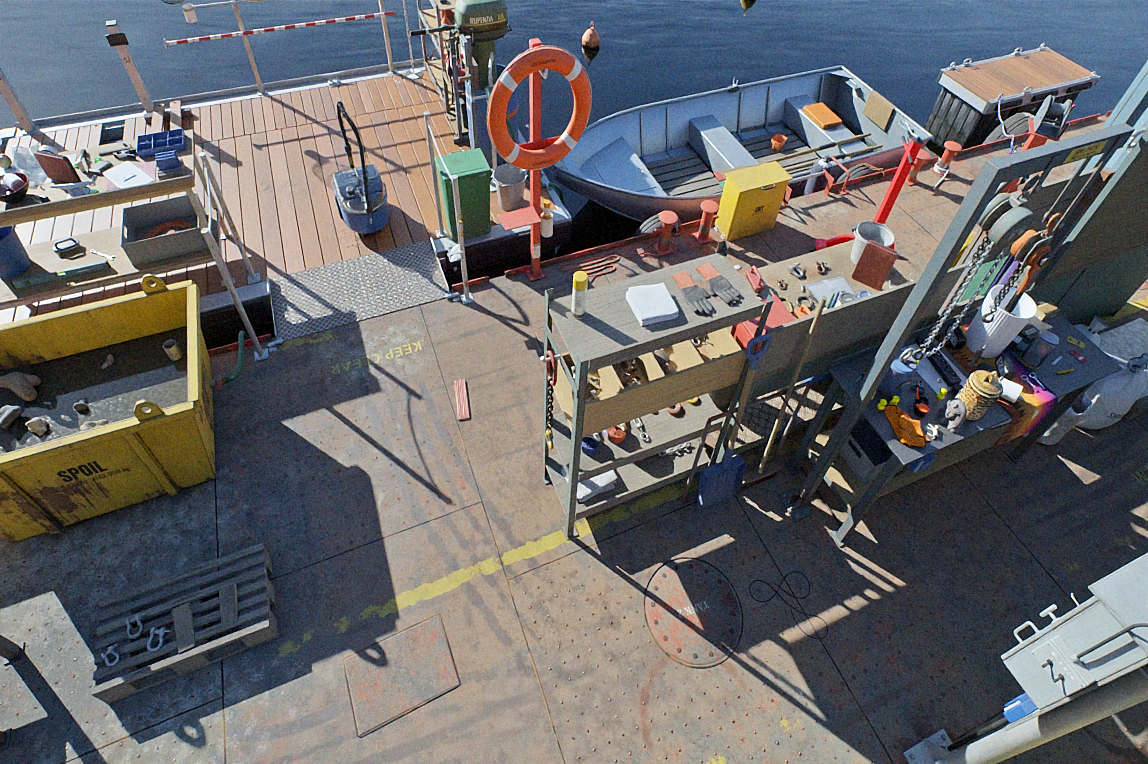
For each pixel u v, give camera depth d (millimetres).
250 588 3136
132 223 4572
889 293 3123
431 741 2886
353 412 3997
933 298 3356
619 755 2879
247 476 3688
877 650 3213
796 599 3359
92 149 4239
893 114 6862
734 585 3394
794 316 3422
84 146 5683
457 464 3792
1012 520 3702
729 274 2932
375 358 4279
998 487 3838
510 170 5318
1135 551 3609
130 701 2939
